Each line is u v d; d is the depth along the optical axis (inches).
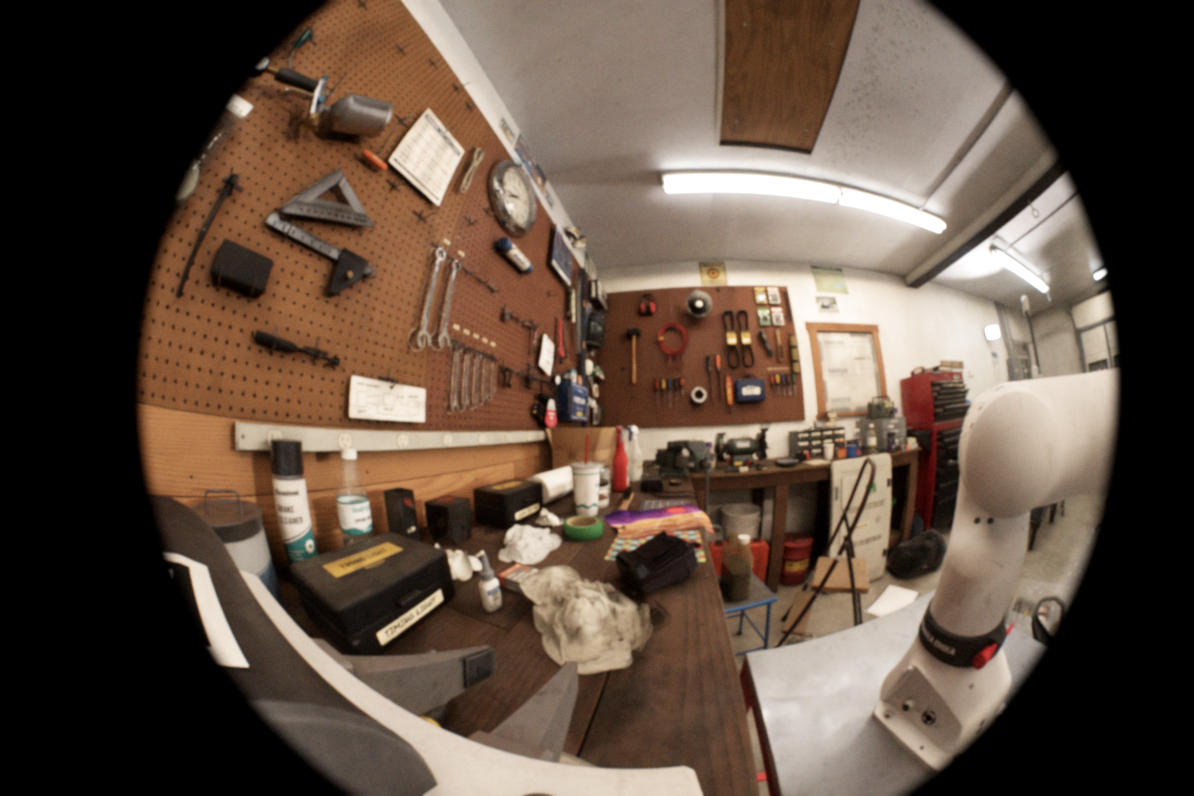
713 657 8.35
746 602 33.61
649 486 43.56
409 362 22.24
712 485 63.06
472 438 30.50
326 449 12.02
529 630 10.39
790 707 5.84
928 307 73.00
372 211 14.76
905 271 73.10
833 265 83.92
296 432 9.54
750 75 24.43
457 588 12.97
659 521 28.72
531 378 46.49
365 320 16.63
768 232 72.61
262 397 7.17
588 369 76.01
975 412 3.92
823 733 3.36
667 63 24.72
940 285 71.66
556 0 10.77
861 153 33.19
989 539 2.99
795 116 30.90
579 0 11.40
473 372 32.74
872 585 43.21
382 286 18.04
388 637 6.02
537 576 13.62
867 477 52.62
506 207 34.67
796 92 25.06
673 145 44.83
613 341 93.77
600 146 45.22
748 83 26.35
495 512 25.61
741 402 84.19
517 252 38.88
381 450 18.27
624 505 34.17
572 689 2.98
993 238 27.87
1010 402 2.41
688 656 8.67
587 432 46.98
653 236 79.83
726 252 86.60
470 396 32.01
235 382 4.86
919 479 58.88
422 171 18.55
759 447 68.34
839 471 55.17
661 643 9.82
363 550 9.32
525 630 10.33
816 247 75.38
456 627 9.22
